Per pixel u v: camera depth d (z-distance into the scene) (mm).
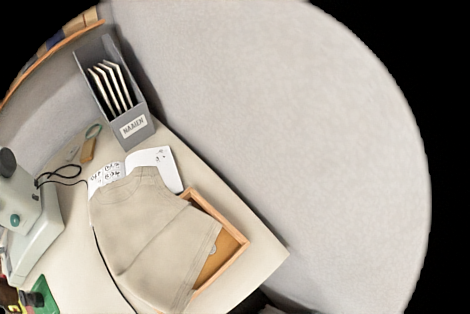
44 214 261
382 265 110
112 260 263
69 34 117
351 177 123
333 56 57
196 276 283
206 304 271
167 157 367
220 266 292
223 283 285
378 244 113
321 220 201
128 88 344
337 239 186
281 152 198
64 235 319
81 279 281
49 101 272
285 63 102
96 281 282
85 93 365
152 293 250
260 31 87
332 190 157
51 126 345
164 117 448
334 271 223
